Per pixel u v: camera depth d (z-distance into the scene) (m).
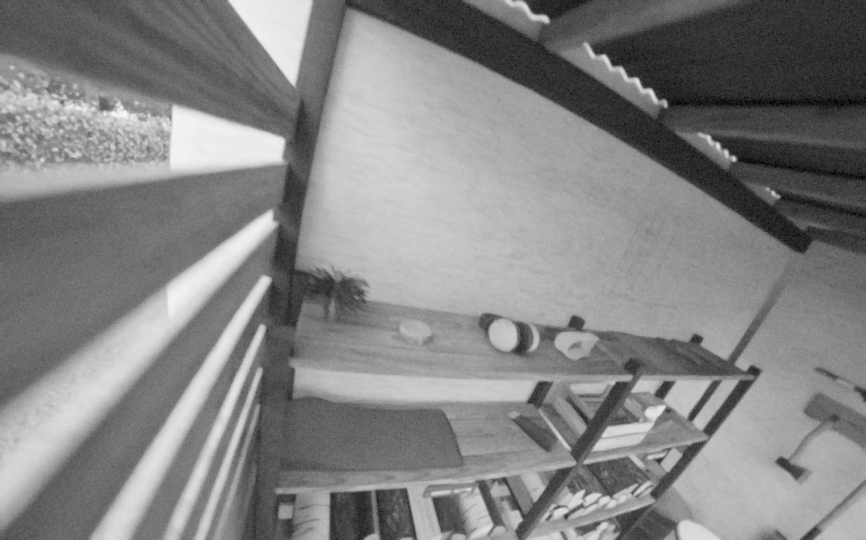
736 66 0.535
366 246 0.791
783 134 0.574
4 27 0.077
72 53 0.100
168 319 0.250
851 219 0.997
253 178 0.390
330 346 0.562
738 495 1.507
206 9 0.181
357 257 0.795
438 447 0.840
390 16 0.568
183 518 0.317
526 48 0.660
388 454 0.774
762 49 0.475
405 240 0.814
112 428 0.168
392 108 0.678
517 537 1.093
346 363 0.530
